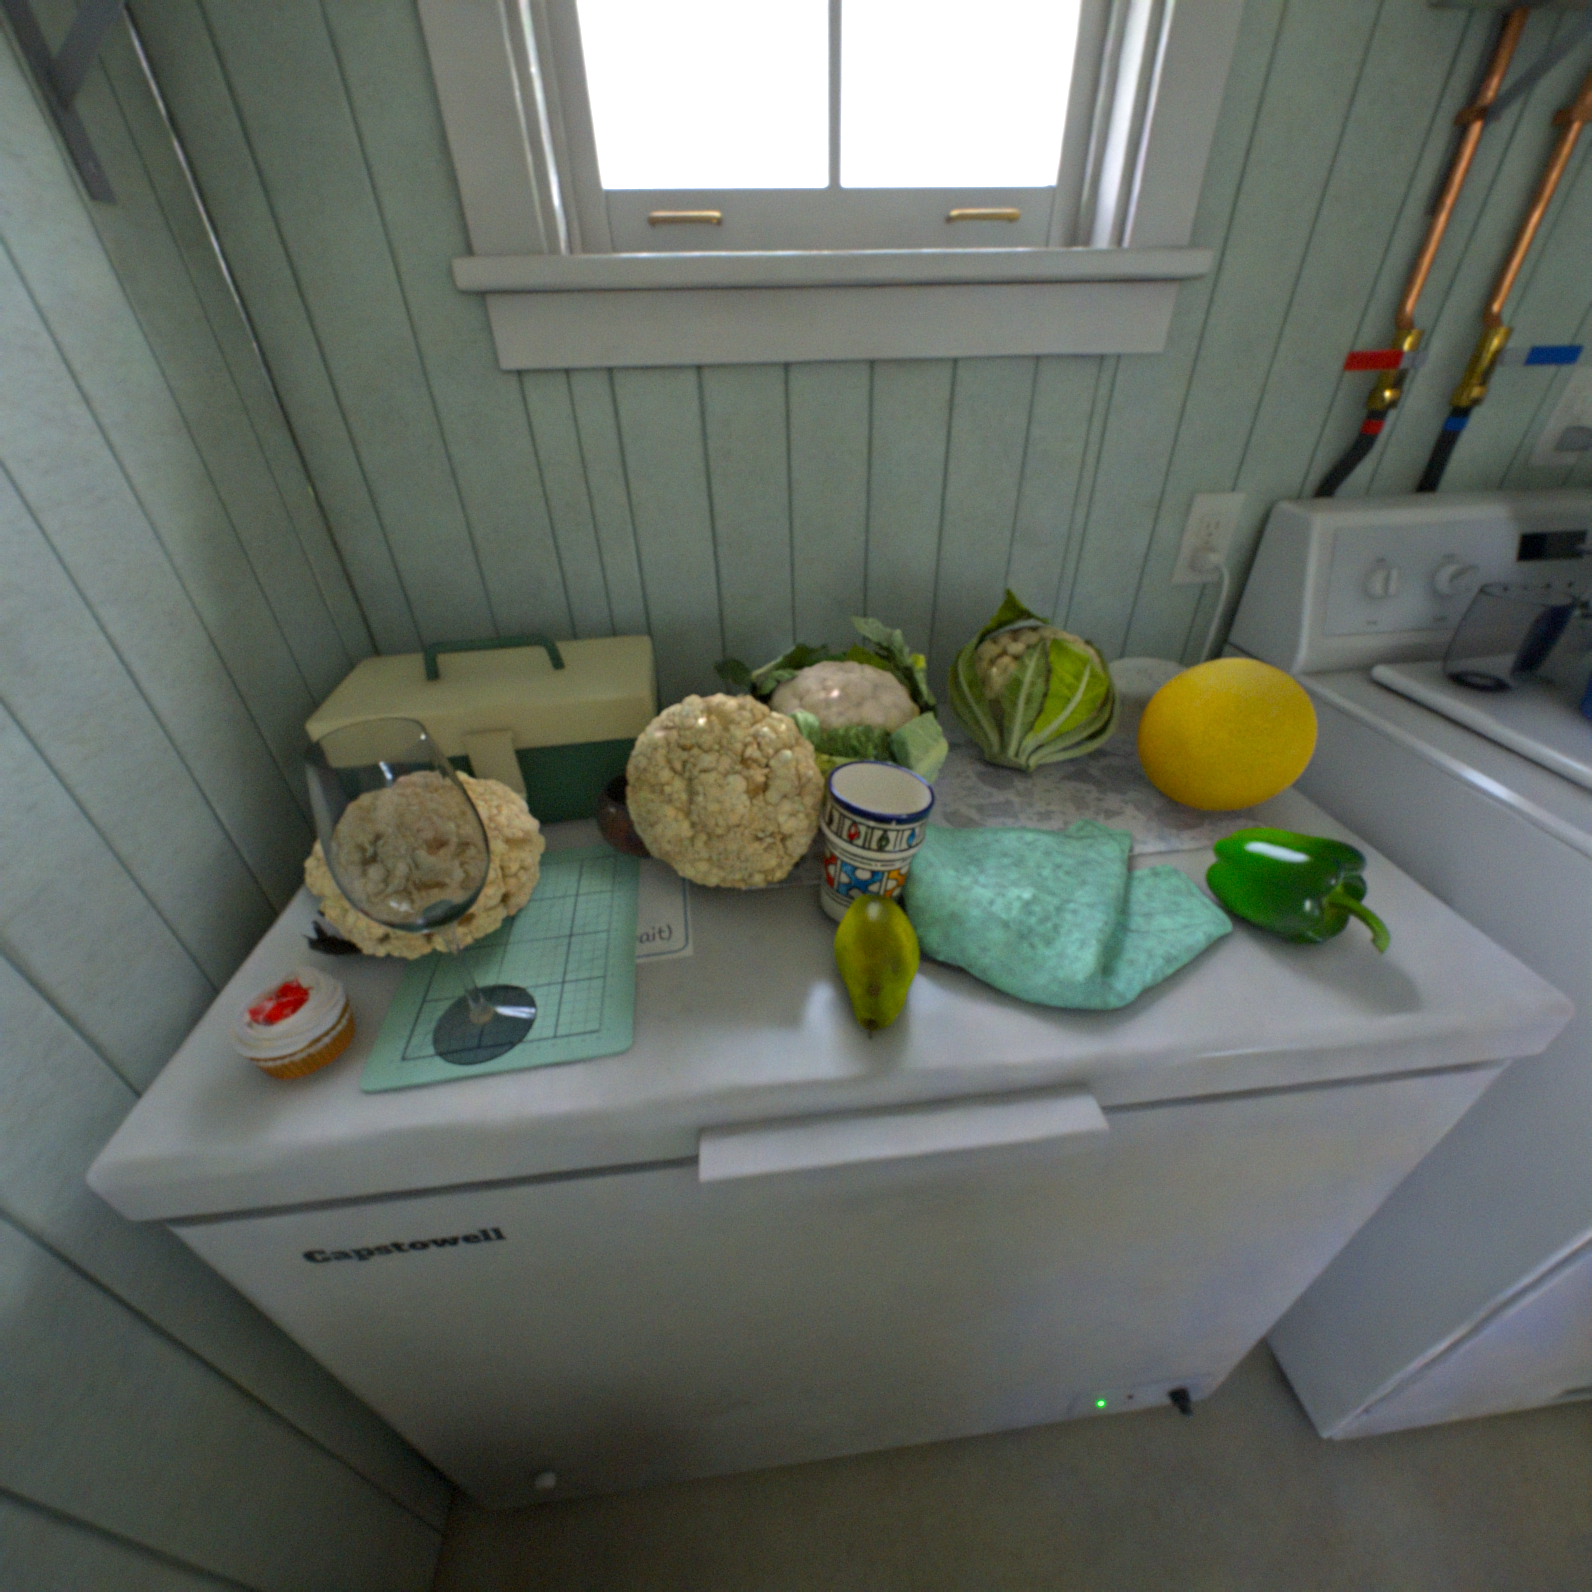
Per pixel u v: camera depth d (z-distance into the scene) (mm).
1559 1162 605
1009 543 890
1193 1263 668
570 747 651
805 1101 442
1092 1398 867
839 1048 468
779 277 681
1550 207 751
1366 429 827
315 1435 653
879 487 835
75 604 480
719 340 723
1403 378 791
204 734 586
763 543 856
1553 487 888
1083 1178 546
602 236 723
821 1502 889
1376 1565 834
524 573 843
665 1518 880
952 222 749
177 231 601
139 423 545
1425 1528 859
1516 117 705
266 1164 416
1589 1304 681
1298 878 500
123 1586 459
